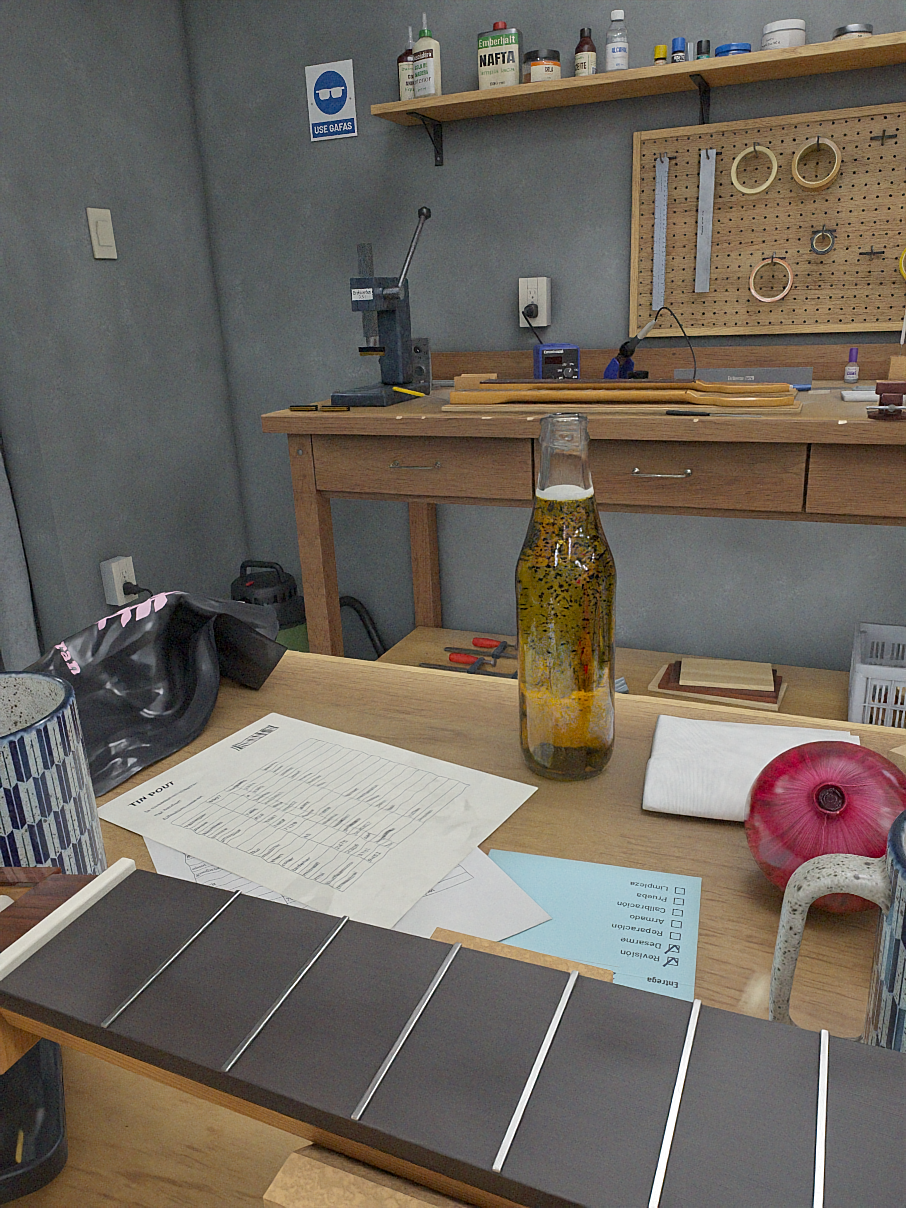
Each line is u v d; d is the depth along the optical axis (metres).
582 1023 0.203
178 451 2.570
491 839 0.470
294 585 2.590
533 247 2.267
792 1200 0.162
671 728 0.566
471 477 1.821
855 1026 0.342
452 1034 0.201
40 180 2.057
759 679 2.086
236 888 0.438
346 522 2.743
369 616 2.777
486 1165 0.171
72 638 0.617
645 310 2.188
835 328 2.038
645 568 2.422
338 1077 0.191
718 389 1.838
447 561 2.650
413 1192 0.178
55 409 2.154
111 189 2.254
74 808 0.380
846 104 1.919
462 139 2.250
